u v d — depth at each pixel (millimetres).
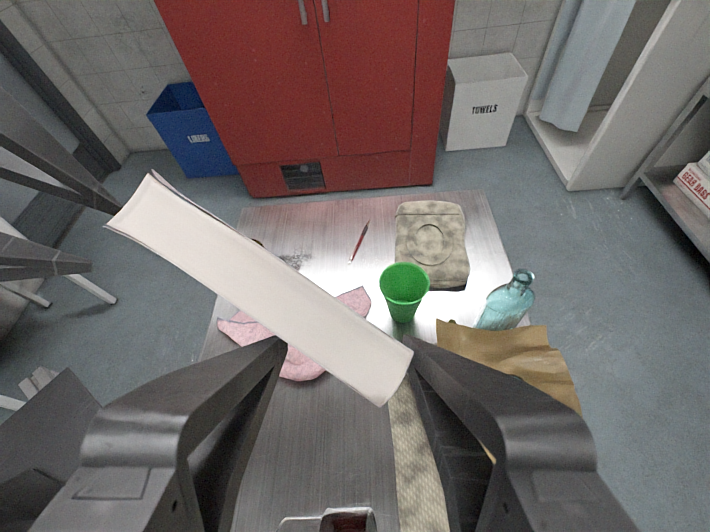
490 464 96
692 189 1541
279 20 1350
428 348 119
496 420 68
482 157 2205
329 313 121
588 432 67
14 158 150
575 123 1990
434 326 584
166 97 2199
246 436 101
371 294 637
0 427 509
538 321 1482
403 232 680
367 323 120
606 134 1624
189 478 69
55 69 2097
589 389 1294
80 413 509
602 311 1479
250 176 2019
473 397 78
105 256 2013
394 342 120
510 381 87
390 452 475
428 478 449
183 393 76
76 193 155
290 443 496
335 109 1664
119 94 2314
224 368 93
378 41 1414
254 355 106
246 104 1641
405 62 1483
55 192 156
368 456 475
